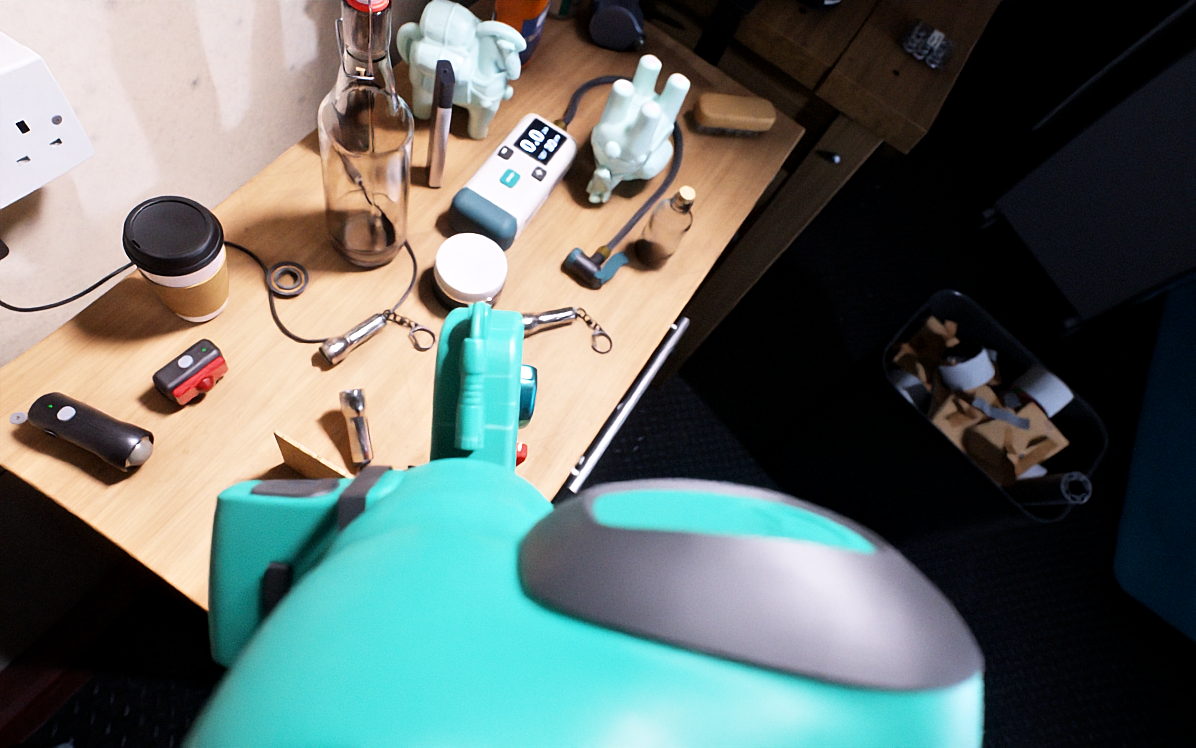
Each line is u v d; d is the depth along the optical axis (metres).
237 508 0.254
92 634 1.064
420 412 0.627
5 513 0.792
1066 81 2.629
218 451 0.573
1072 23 2.786
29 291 0.622
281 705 0.121
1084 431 1.323
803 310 1.892
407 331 0.656
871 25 0.944
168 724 1.193
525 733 0.121
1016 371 1.364
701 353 1.757
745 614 0.150
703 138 0.853
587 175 0.786
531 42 0.792
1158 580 1.796
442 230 0.710
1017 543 1.752
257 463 0.576
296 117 0.796
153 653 1.228
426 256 0.694
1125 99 1.783
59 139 0.505
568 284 0.721
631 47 0.878
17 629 0.982
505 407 0.305
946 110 2.399
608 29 0.849
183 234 0.529
